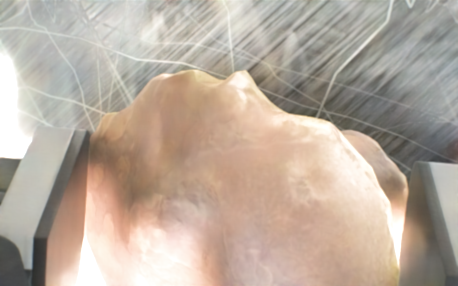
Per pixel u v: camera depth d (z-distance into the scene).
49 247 0.153
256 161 0.160
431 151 0.201
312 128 0.158
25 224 0.153
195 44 0.197
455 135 0.200
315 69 0.198
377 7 0.195
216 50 0.197
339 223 0.156
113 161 0.179
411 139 0.200
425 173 0.178
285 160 0.158
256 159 0.160
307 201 0.157
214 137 0.163
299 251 0.158
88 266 0.209
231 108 0.162
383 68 0.197
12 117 0.202
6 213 0.155
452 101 0.198
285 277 0.159
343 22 0.195
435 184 0.174
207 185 0.164
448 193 0.172
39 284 0.152
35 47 0.198
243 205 0.160
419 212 0.175
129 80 0.199
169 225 0.169
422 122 0.199
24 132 0.203
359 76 0.198
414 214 0.179
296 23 0.196
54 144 0.175
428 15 0.195
